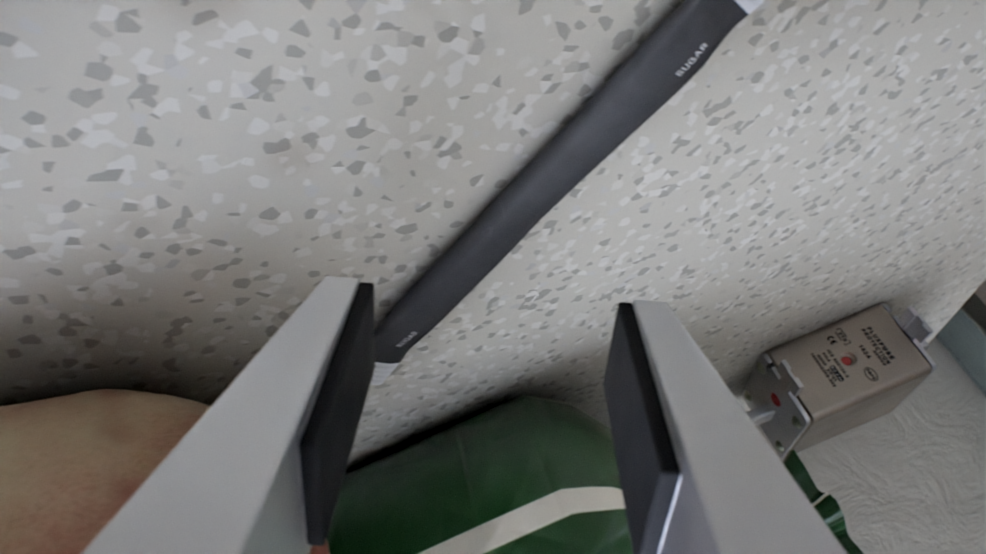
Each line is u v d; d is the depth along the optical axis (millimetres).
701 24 100
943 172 184
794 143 146
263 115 93
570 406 191
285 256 117
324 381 76
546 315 168
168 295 114
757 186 155
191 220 103
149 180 95
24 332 109
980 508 321
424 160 110
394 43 91
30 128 82
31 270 100
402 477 181
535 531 163
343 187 109
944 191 194
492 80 102
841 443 346
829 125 145
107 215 97
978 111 164
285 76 89
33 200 90
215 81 86
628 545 162
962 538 317
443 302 133
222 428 65
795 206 169
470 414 200
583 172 117
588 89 111
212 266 112
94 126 85
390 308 141
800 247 189
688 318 201
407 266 132
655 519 71
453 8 90
